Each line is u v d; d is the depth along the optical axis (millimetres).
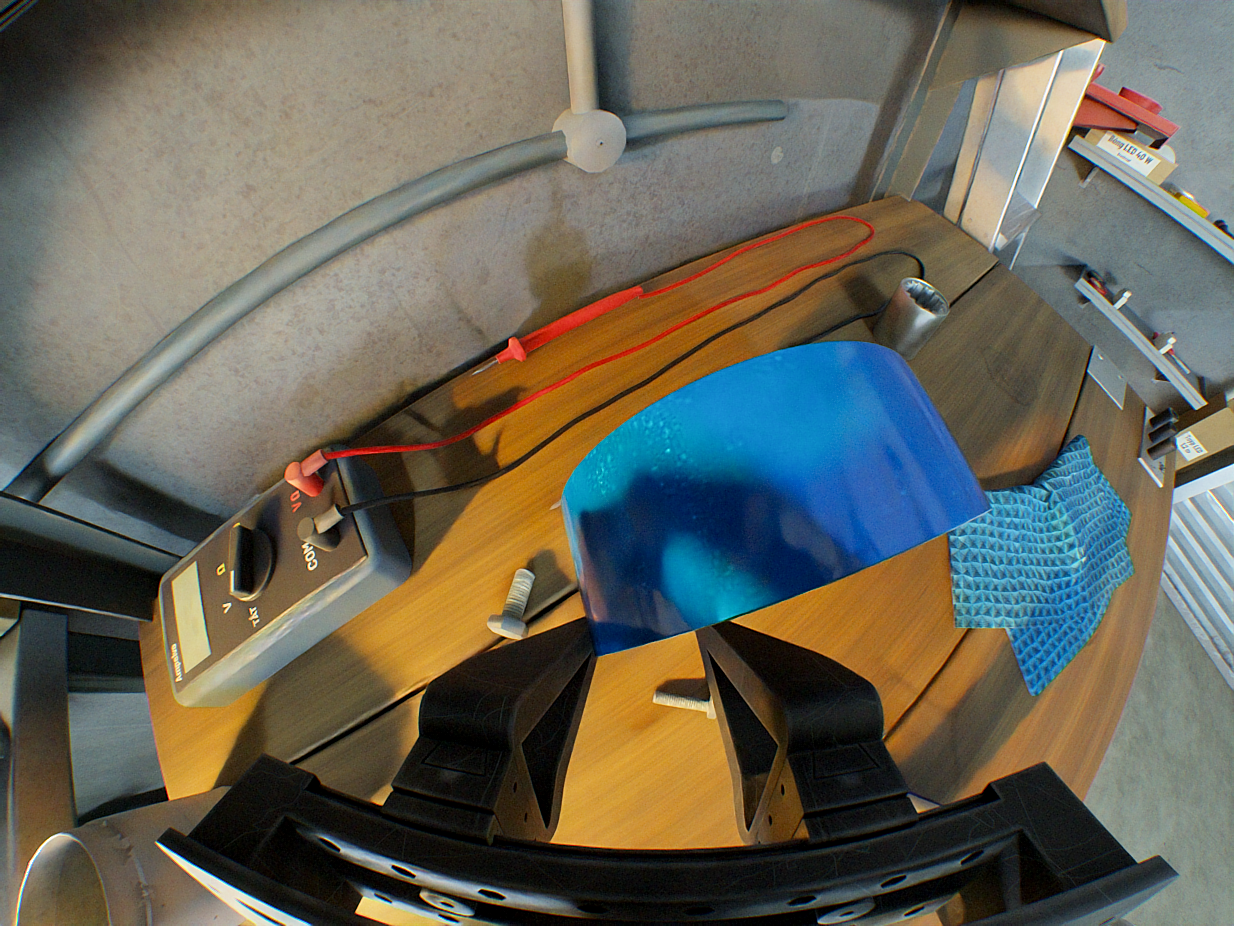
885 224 341
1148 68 349
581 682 108
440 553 193
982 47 190
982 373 248
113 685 165
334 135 130
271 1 69
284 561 152
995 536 182
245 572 140
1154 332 653
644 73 191
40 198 58
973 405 233
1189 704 613
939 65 233
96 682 151
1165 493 195
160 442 167
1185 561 730
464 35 124
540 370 243
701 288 277
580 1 123
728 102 239
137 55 54
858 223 337
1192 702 613
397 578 175
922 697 156
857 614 176
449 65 134
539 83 168
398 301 234
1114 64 400
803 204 404
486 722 60
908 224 347
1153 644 738
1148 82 366
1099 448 217
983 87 244
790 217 412
